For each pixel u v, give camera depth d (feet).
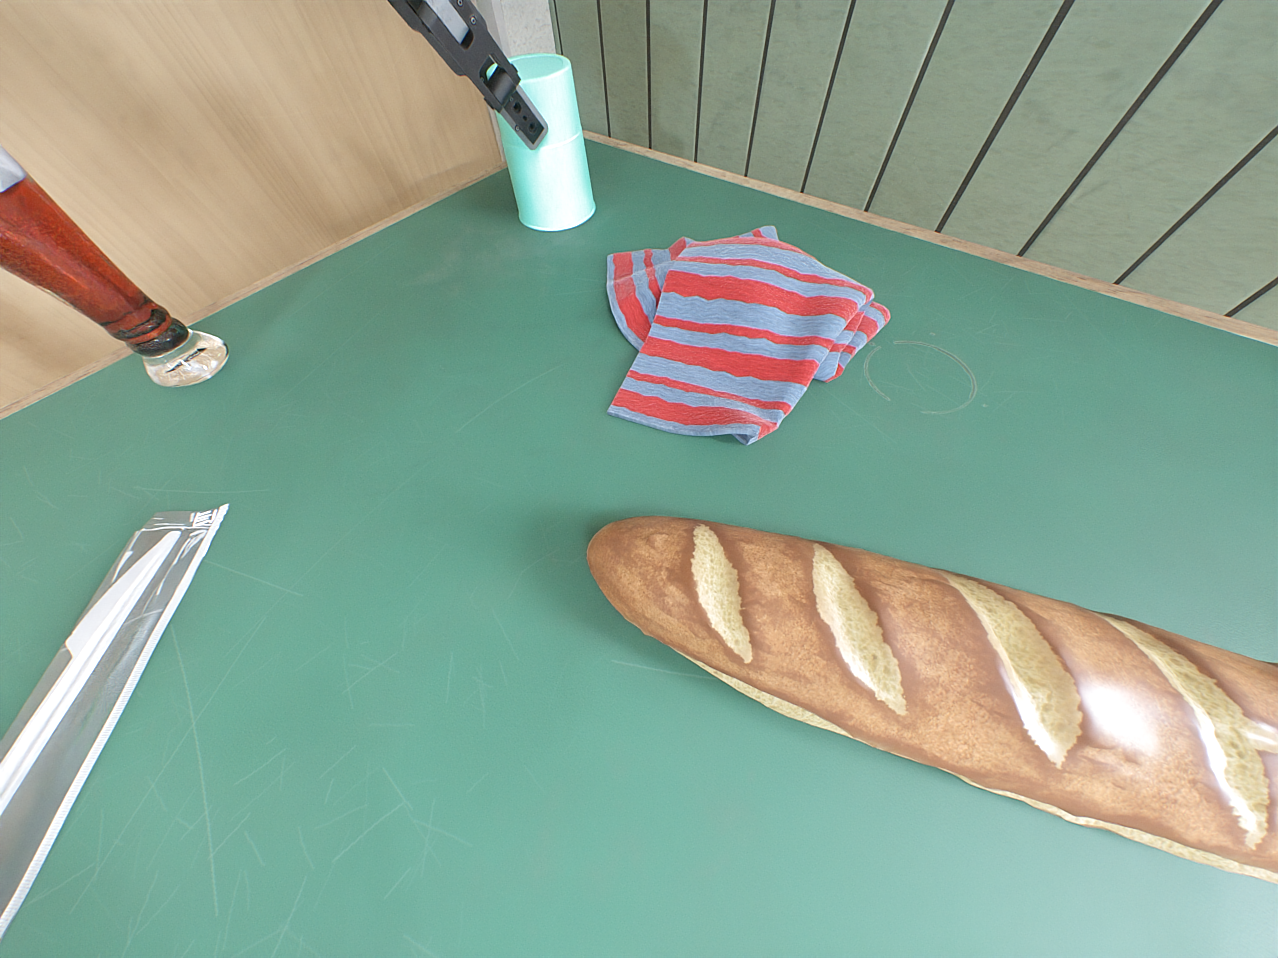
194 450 0.833
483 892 0.461
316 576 0.673
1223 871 0.437
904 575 0.470
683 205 1.239
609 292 0.972
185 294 1.773
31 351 1.549
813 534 0.663
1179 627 0.562
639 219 1.211
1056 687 0.390
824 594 0.453
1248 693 0.382
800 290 0.824
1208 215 1.229
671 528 0.545
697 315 0.867
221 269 1.815
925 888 0.443
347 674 0.591
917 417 0.774
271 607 0.650
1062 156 1.335
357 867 0.479
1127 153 1.247
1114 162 1.274
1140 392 0.775
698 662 0.531
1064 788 0.383
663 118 2.091
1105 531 0.638
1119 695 0.384
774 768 0.505
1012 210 1.495
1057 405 0.770
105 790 0.533
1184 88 1.115
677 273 0.879
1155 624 0.566
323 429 0.843
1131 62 1.142
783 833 0.473
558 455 0.775
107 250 1.554
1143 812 0.370
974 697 0.395
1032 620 0.419
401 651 0.603
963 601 0.437
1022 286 0.955
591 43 2.070
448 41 0.723
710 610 0.473
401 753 0.536
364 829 0.497
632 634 0.598
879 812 0.478
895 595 0.445
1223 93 1.084
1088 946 0.415
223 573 0.685
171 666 0.611
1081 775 0.378
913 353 0.862
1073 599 0.589
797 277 0.831
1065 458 0.710
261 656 0.611
